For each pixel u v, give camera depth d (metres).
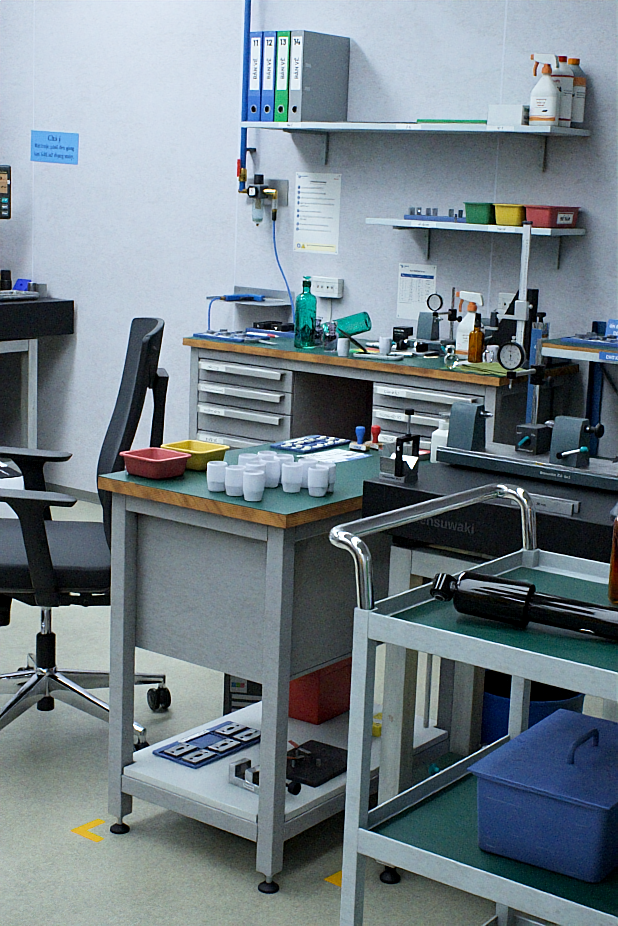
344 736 3.483
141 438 6.317
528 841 2.087
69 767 3.646
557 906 1.951
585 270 4.993
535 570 2.437
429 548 2.972
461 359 5.036
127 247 6.227
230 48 5.770
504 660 1.952
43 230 6.512
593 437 5.040
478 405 3.103
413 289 5.408
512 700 2.509
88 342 6.434
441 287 5.338
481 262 5.227
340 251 5.581
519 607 2.093
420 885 3.106
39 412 6.674
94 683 3.907
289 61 5.267
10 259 6.661
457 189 5.247
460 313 5.304
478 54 5.130
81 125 6.296
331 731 3.511
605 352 4.485
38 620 4.814
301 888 3.073
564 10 4.918
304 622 3.071
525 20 5.007
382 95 5.383
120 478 3.133
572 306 5.038
